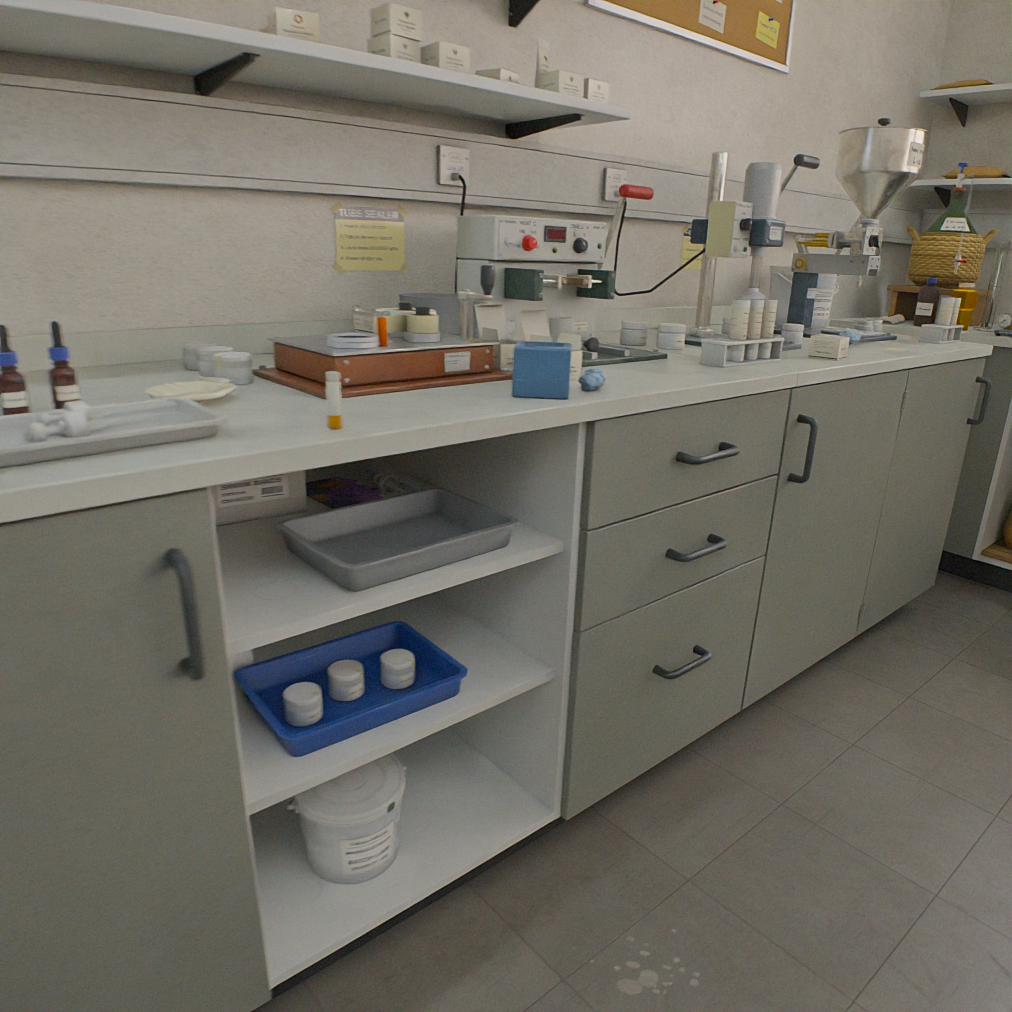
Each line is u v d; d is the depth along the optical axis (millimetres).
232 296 1451
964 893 1362
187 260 1379
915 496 2111
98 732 765
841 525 1826
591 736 1362
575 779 1367
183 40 1063
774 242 1747
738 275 2507
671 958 1228
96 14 957
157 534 752
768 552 1613
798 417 1534
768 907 1331
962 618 2458
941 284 2816
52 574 696
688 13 2015
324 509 1335
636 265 2170
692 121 2159
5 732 705
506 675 1278
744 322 1517
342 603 987
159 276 1355
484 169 1693
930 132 3142
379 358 1119
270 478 1264
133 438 774
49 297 1249
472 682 1254
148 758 810
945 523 2357
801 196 2548
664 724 1524
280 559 1118
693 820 1541
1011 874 1405
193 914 903
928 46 2944
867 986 1179
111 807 796
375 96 1460
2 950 756
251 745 1075
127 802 807
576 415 1090
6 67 1120
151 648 779
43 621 702
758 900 1346
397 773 1251
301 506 1311
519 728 1422
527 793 1437
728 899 1347
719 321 2447
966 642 2300
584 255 1606
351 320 1593
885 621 2425
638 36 1937
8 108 1103
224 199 1391
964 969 1207
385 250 1635
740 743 1794
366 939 1237
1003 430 2540
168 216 1336
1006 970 1203
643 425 1213
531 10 1632
